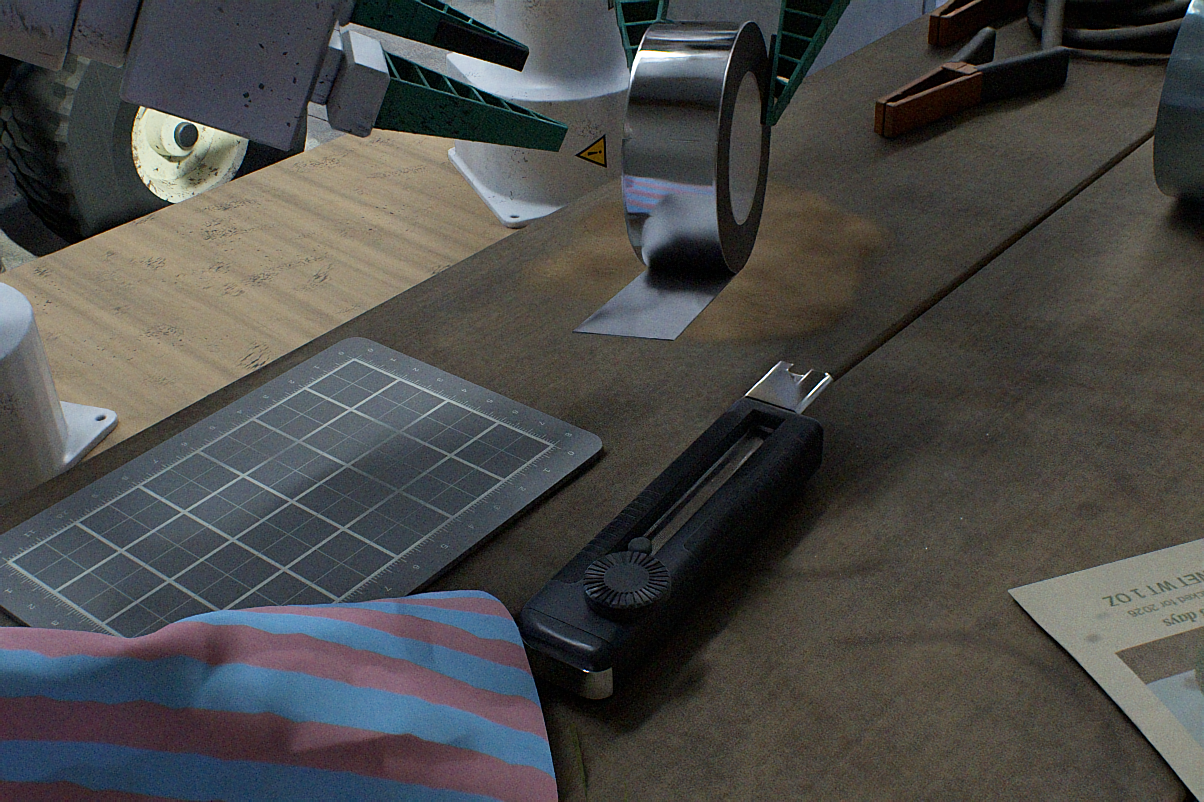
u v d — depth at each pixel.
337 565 0.467
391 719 0.353
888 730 0.402
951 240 0.639
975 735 0.399
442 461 0.512
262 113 0.404
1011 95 0.769
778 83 0.494
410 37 0.492
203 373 0.779
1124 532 0.468
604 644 0.403
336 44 0.404
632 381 0.556
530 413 0.535
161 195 2.419
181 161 2.501
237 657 0.339
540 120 0.435
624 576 0.418
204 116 0.402
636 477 0.504
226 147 2.520
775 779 0.389
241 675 0.337
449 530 0.479
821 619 0.440
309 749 0.343
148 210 2.397
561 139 0.443
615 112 0.892
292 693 0.343
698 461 0.473
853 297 0.595
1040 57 0.765
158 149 2.443
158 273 0.878
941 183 0.687
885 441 0.516
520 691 0.387
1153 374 0.544
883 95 0.781
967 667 0.420
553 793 0.370
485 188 0.941
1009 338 0.570
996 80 0.759
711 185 0.457
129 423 0.741
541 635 0.409
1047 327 0.575
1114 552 0.460
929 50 0.834
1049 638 0.429
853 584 0.453
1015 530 0.471
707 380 0.554
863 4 2.007
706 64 0.459
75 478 0.520
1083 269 0.613
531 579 0.462
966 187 0.683
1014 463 0.501
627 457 0.514
